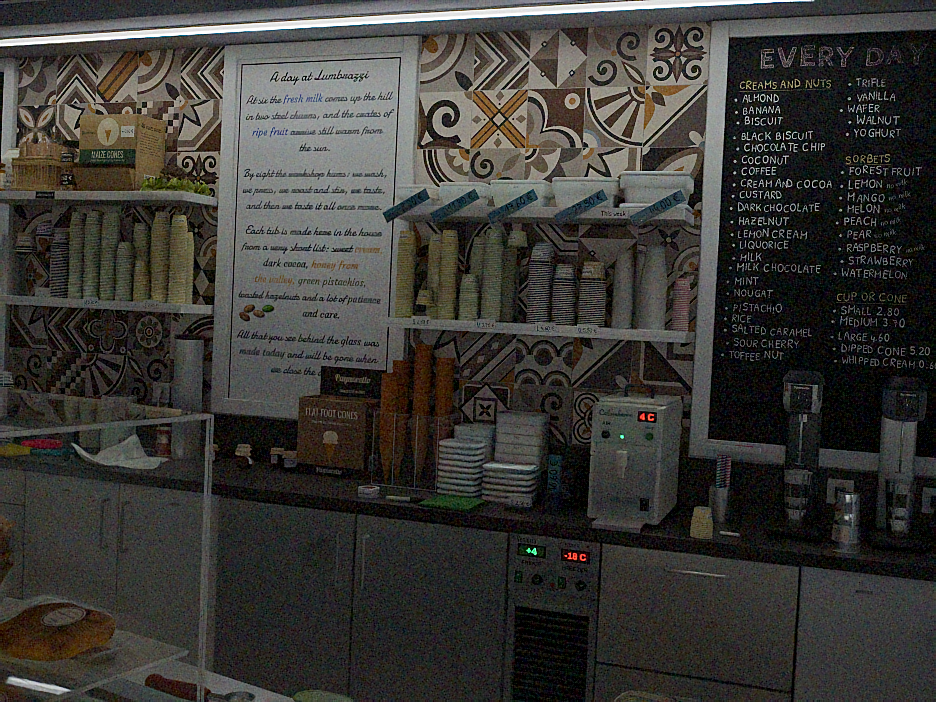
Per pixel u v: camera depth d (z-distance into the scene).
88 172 4.238
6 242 4.437
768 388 3.551
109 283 4.246
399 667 3.455
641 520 3.263
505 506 3.439
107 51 4.469
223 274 4.270
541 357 3.837
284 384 4.198
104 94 4.495
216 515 3.717
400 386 3.905
